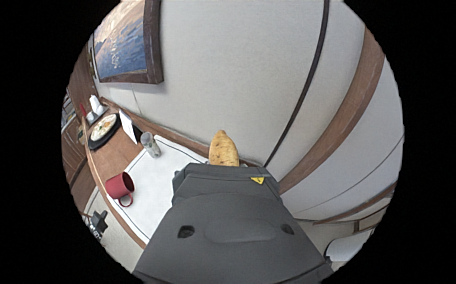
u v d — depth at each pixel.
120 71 0.311
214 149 0.188
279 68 0.180
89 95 0.705
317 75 0.155
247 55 0.185
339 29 0.070
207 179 0.093
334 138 0.169
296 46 0.138
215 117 0.324
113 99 0.614
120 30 0.150
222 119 0.319
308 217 0.727
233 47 0.182
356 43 0.064
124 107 0.577
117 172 0.292
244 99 0.254
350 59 0.095
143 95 0.387
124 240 0.406
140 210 0.229
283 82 0.195
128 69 0.286
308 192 0.420
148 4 0.088
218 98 0.277
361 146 0.179
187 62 0.233
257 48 0.169
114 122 0.469
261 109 0.255
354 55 0.084
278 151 0.322
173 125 0.437
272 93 0.220
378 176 0.171
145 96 0.386
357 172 0.232
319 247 0.550
